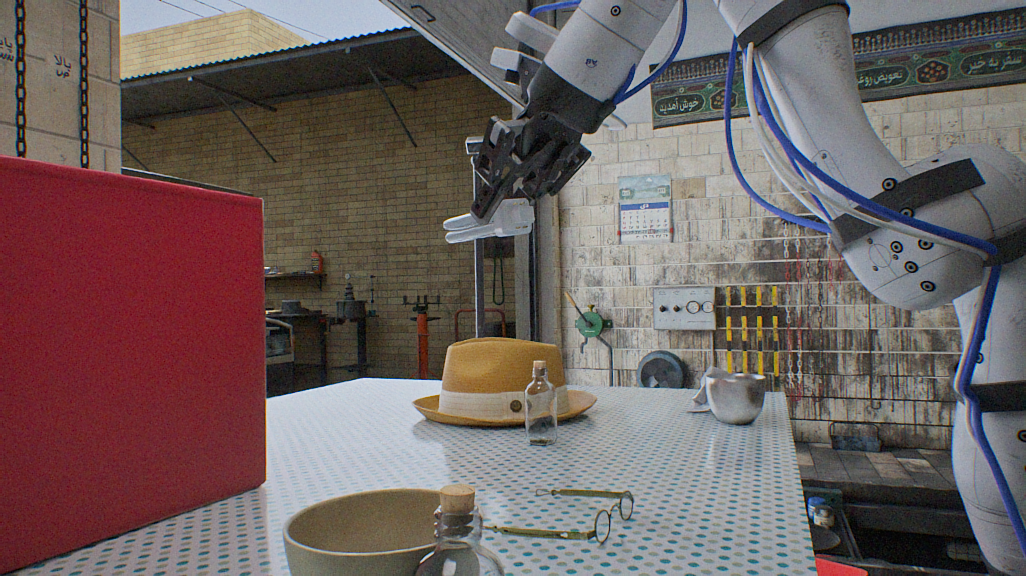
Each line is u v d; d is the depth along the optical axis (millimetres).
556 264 4554
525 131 576
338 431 903
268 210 6839
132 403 519
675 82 4359
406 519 379
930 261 401
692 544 474
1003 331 447
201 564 454
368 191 6409
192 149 7215
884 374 3920
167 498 546
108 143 1416
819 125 442
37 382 456
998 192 402
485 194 619
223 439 598
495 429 898
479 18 3741
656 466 690
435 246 6144
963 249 388
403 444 816
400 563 287
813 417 4055
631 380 4455
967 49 3770
